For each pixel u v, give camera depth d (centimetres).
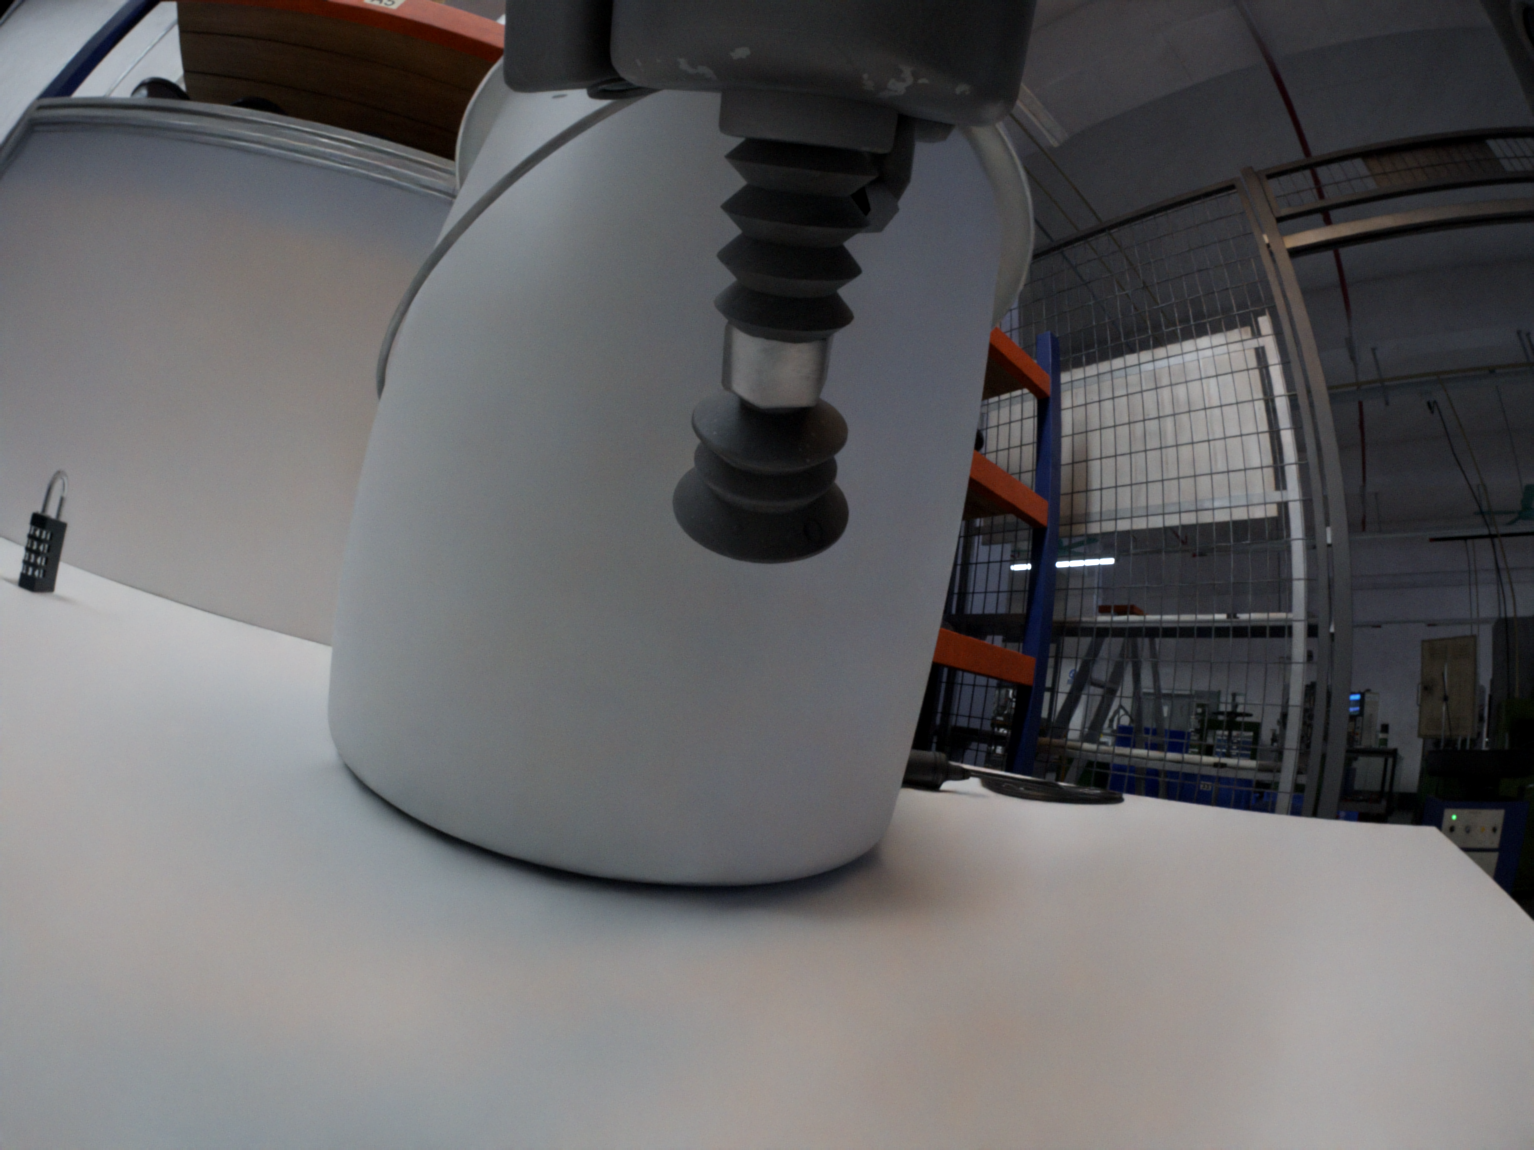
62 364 26.6
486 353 12.8
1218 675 824.5
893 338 15.1
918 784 40.0
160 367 36.1
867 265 14.5
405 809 12.4
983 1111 5.6
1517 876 96.1
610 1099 5.2
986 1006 8.9
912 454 15.9
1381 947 8.0
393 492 13.2
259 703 18.3
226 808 8.7
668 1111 5.2
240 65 47.5
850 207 5.1
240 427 43.1
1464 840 99.6
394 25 50.6
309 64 55.4
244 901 6.0
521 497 12.2
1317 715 91.9
